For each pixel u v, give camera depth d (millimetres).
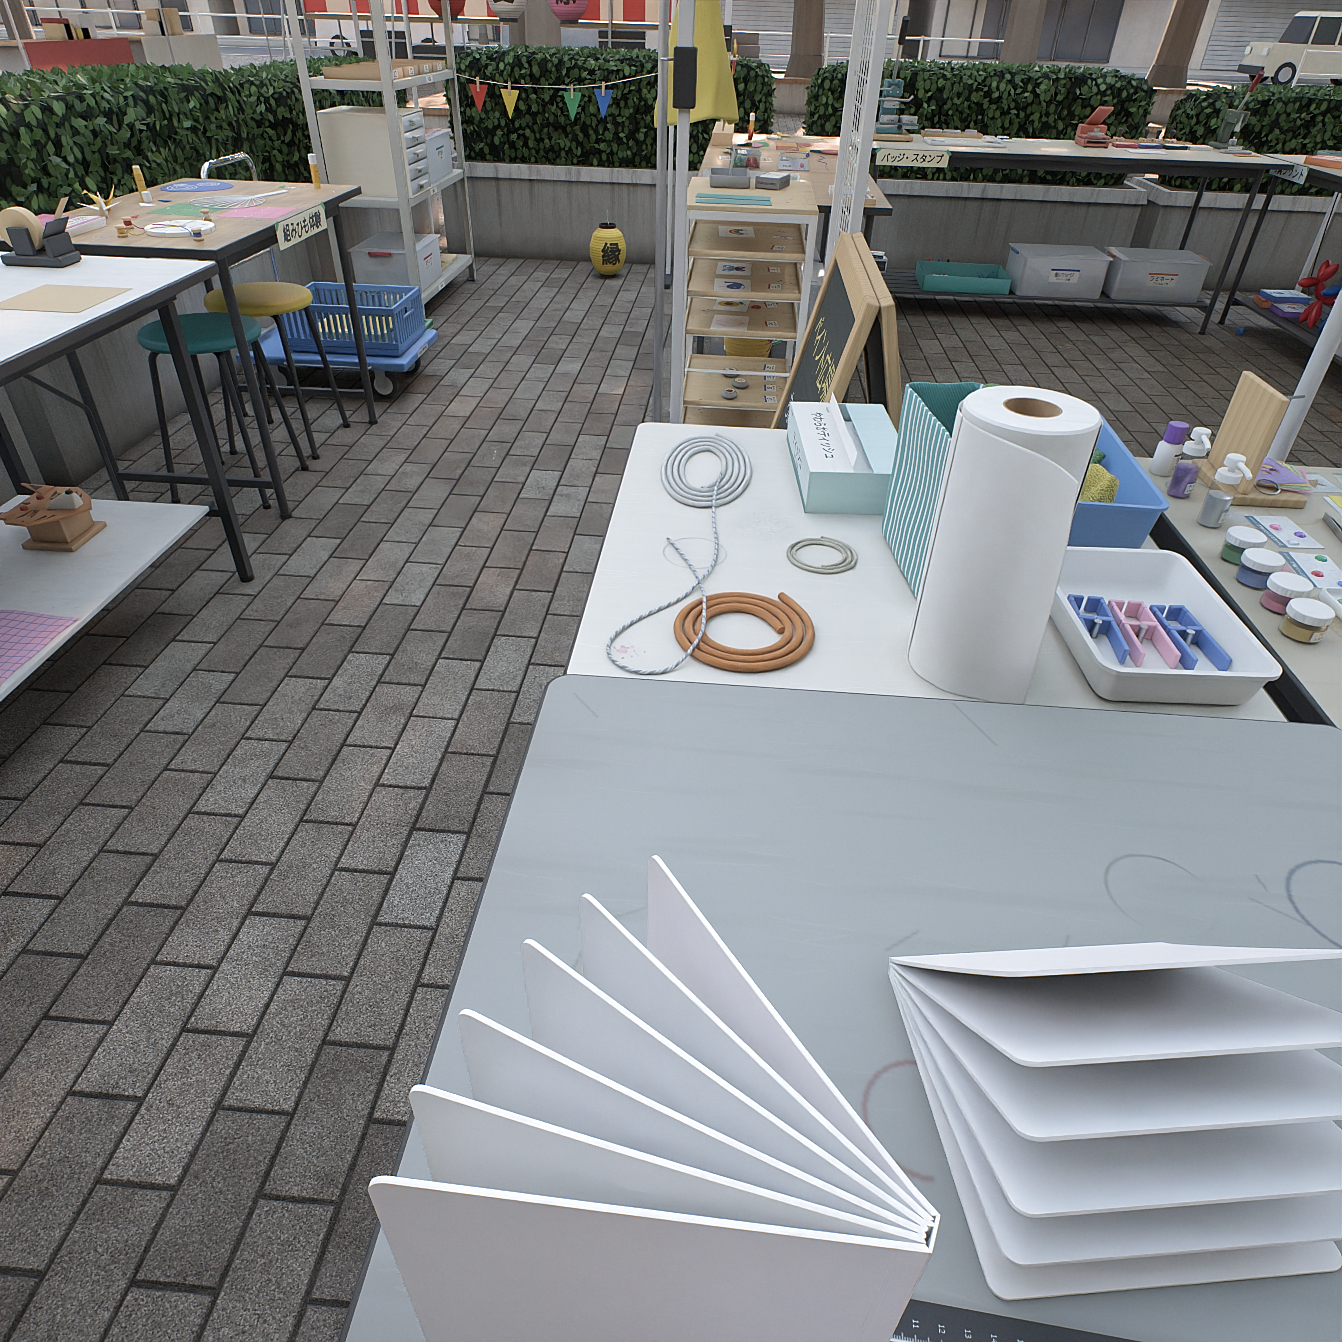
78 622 1650
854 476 982
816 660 780
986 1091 359
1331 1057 448
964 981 436
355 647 1979
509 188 4816
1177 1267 369
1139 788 602
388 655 1963
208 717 1775
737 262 2672
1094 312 4414
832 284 1494
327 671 1906
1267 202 3984
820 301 1550
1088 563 878
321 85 3379
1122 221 4688
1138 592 882
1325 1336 353
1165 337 4097
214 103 3218
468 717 1796
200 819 1556
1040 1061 327
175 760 1673
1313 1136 369
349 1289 996
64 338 1467
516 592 2180
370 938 1369
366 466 2748
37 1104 1152
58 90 2618
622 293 4469
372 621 2063
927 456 823
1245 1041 341
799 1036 450
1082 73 4528
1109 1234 355
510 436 2963
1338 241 4667
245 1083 1181
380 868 1479
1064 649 804
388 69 3328
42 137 2411
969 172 4662
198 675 1883
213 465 2007
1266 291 4114
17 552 1848
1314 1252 375
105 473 2656
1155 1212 363
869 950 492
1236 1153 361
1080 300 4127
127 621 2037
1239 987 412
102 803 1580
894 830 565
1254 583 895
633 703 661
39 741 1705
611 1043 302
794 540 956
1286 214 4612
